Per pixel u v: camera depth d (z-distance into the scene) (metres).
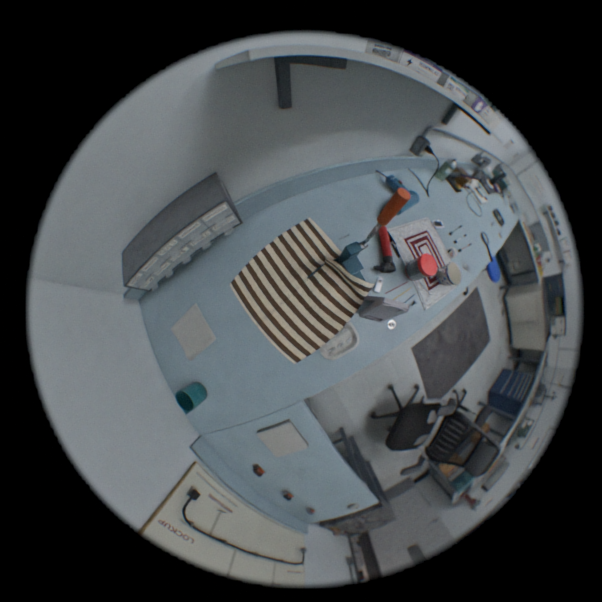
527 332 0.923
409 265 0.479
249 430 0.481
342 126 0.278
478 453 0.372
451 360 1.383
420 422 0.884
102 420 0.136
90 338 0.209
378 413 1.358
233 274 0.509
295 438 0.462
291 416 0.486
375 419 1.354
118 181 0.117
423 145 0.336
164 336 0.496
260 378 0.493
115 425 0.172
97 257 0.204
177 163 0.200
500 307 1.429
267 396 0.490
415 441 0.883
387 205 0.230
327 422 1.353
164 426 0.354
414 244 0.516
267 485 0.463
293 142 0.304
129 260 0.276
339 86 0.130
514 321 1.211
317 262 0.500
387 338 0.502
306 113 0.213
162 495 0.133
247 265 0.509
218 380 0.491
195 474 0.302
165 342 0.495
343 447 1.335
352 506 0.429
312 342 0.488
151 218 0.282
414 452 1.321
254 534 0.201
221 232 0.388
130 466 0.123
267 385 0.492
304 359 0.497
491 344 1.398
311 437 0.482
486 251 0.529
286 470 0.471
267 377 0.493
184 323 0.490
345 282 0.470
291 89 0.131
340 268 0.411
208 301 0.504
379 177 0.537
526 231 0.572
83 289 0.205
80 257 0.140
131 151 0.086
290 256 0.510
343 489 0.463
